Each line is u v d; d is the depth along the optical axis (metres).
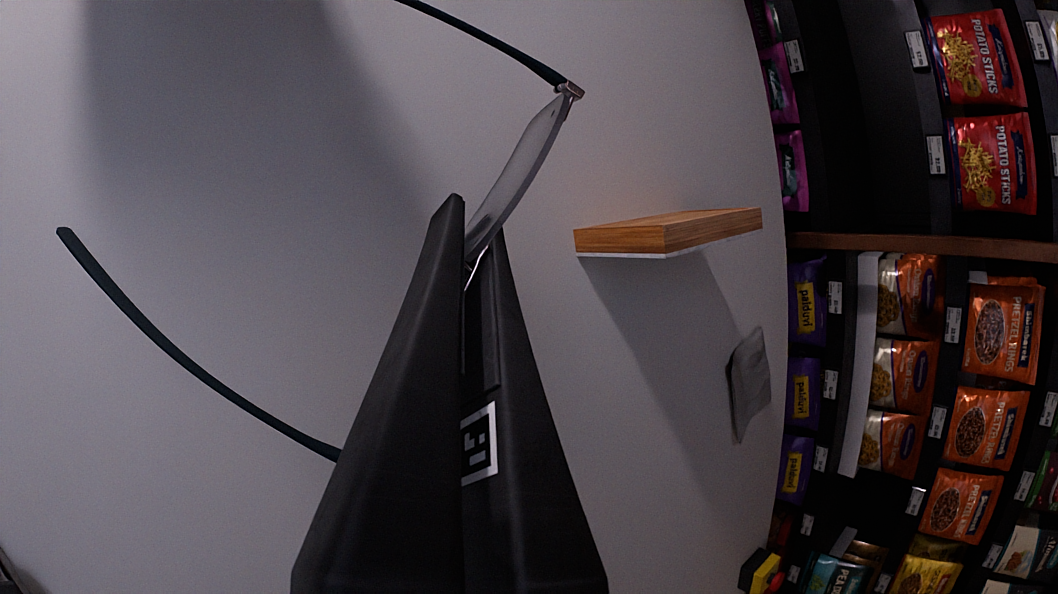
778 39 0.738
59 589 0.142
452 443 0.078
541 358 0.367
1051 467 0.295
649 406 0.448
